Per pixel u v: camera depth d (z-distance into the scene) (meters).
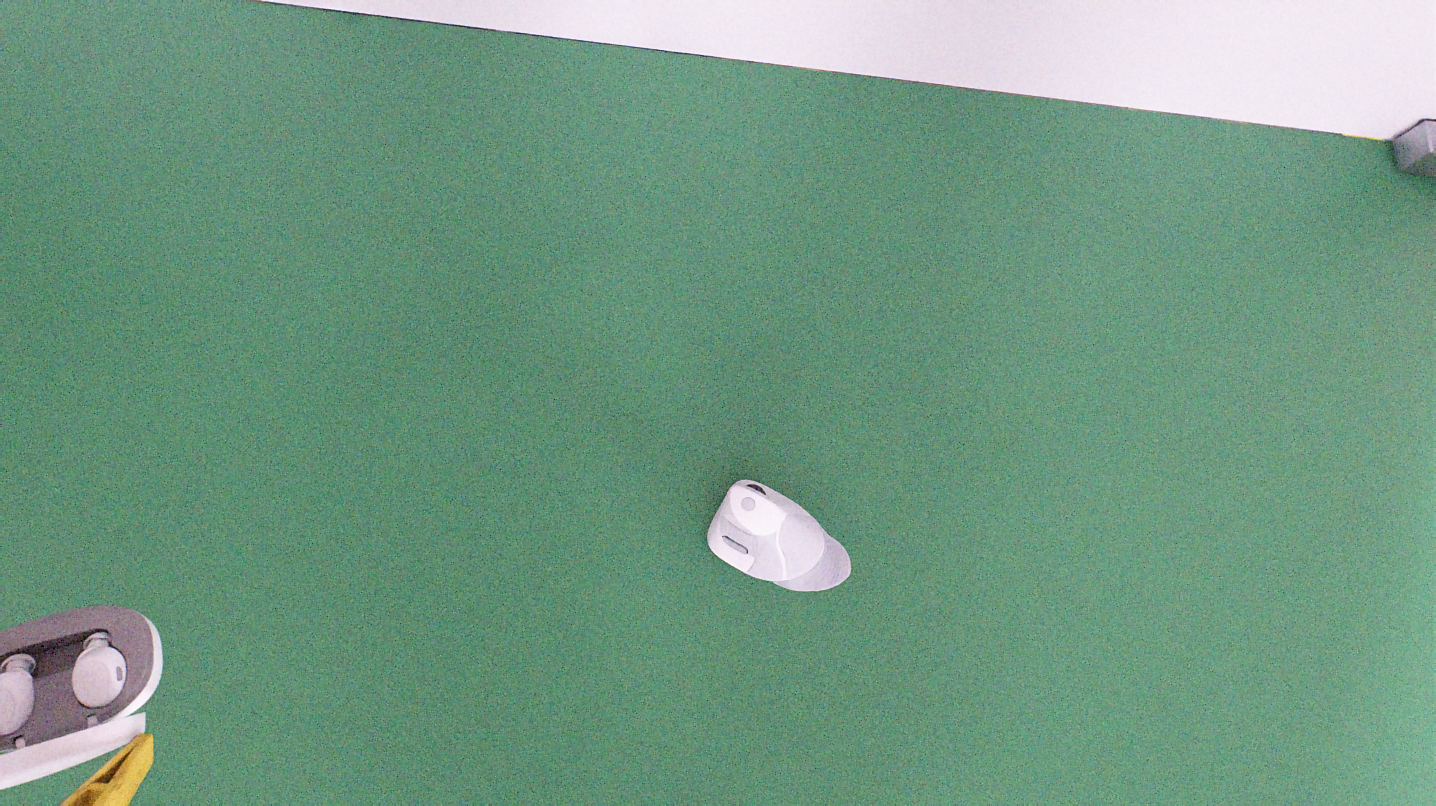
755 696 0.571
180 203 0.661
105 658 0.283
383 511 0.595
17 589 0.564
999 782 0.563
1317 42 0.647
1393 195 0.734
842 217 0.693
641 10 0.689
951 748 0.568
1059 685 0.585
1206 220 0.714
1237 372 0.670
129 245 0.647
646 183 0.692
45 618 0.291
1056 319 0.675
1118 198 0.716
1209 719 0.584
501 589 0.583
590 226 0.676
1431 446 0.660
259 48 0.711
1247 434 0.654
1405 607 0.618
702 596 0.590
